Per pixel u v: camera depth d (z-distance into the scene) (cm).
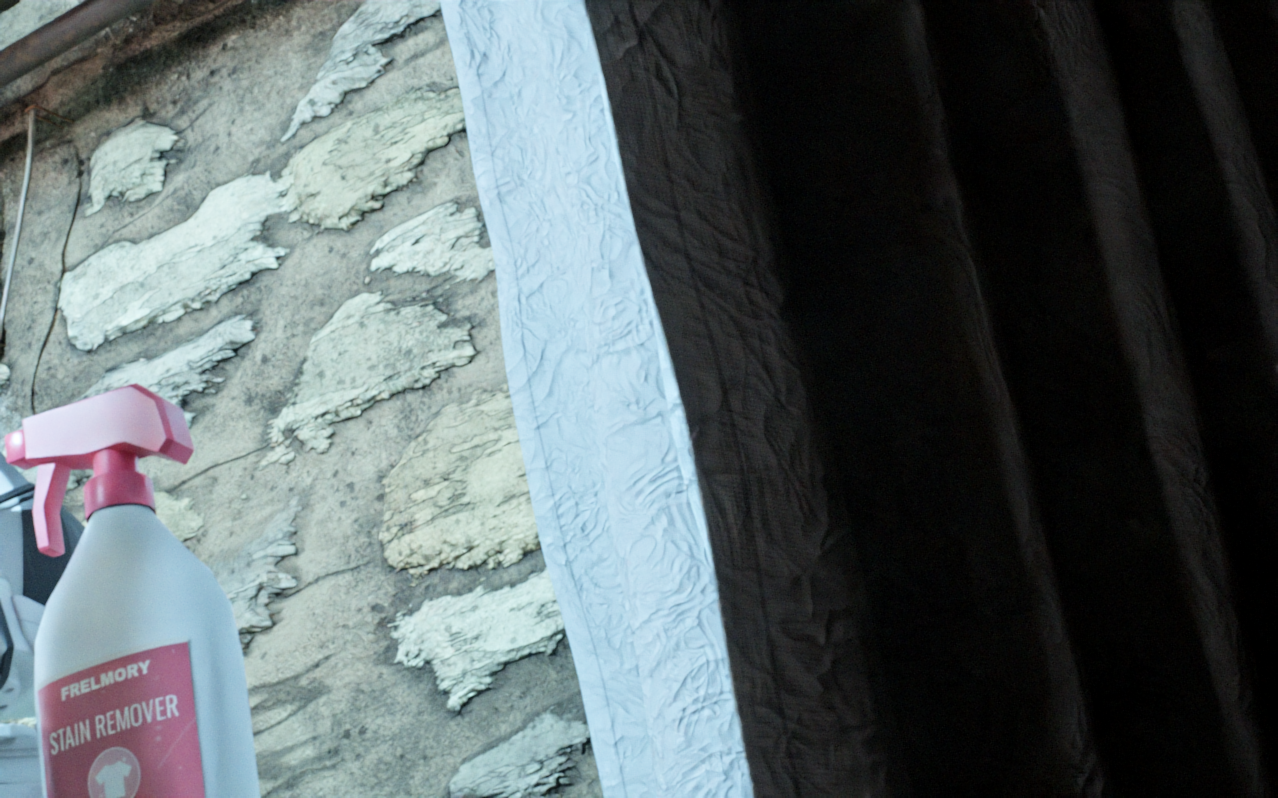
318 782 230.1
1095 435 120.8
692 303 85.9
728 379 85.3
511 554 224.0
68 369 261.3
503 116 224.5
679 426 117.8
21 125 275.4
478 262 234.1
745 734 79.7
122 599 123.8
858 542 101.1
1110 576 118.1
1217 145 147.1
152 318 253.8
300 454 242.2
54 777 122.8
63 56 272.8
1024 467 103.6
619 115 88.1
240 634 239.5
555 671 218.7
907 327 104.4
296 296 245.8
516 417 213.6
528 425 213.4
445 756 223.8
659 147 88.0
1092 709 101.3
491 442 227.5
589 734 213.3
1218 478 140.0
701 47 90.6
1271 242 145.6
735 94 90.9
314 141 248.3
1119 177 127.7
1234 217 145.3
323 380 239.5
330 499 238.5
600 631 207.0
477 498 226.6
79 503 255.8
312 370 240.5
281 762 233.1
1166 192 146.4
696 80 89.9
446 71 242.7
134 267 257.0
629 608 194.5
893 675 99.2
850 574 85.8
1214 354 142.2
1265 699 136.2
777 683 81.2
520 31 227.5
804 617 82.9
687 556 195.2
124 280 257.5
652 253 86.2
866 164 107.0
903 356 104.0
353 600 233.2
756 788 79.0
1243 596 137.9
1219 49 150.5
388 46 246.0
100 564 125.5
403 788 225.9
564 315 216.6
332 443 239.8
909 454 102.5
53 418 130.8
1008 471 102.7
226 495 246.3
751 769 79.2
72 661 124.0
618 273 204.7
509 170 222.5
